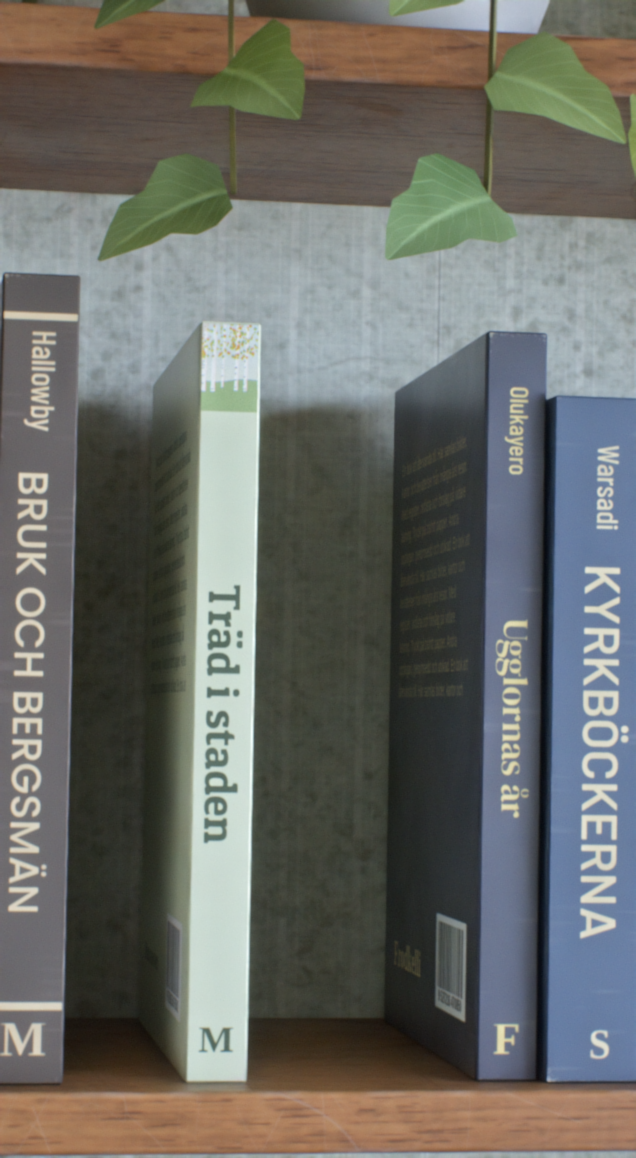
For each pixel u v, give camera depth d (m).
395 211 0.709
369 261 0.964
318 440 0.958
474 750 0.800
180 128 0.840
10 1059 0.761
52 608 0.768
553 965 0.786
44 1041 0.762
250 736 0.779
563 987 0.786
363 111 0.812
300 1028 0.912
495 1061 0.787
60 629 0.768
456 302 0.969
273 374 0.957
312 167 0.896
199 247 0.955
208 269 0.955
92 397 0.946
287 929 0.949
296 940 0.949
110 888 0.939
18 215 0.945
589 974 0.788
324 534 0.957
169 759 0.841
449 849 0.833
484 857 0.789
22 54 0.760
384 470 0.962
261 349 0.957
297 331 0.959
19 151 0.879
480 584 0.798
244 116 0.822
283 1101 0.758
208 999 0.773
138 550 0.946
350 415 0.961
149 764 0.909
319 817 0.952
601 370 0.976
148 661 0.923
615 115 0.718
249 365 0.784
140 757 0.943
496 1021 0.788
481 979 0.788
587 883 0.789
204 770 0.776
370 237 0.965
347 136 0.847
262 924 0.947
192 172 0.739
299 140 0.854
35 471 0.769
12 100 0.806
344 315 0.962
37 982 0.763
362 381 0.962
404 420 0.928
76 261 0.948
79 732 0.940
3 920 0.762
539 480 0.797
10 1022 0.761
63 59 0.762
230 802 0.777
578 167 0.888
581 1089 0.773
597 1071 0.787
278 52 0.722
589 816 0.790
